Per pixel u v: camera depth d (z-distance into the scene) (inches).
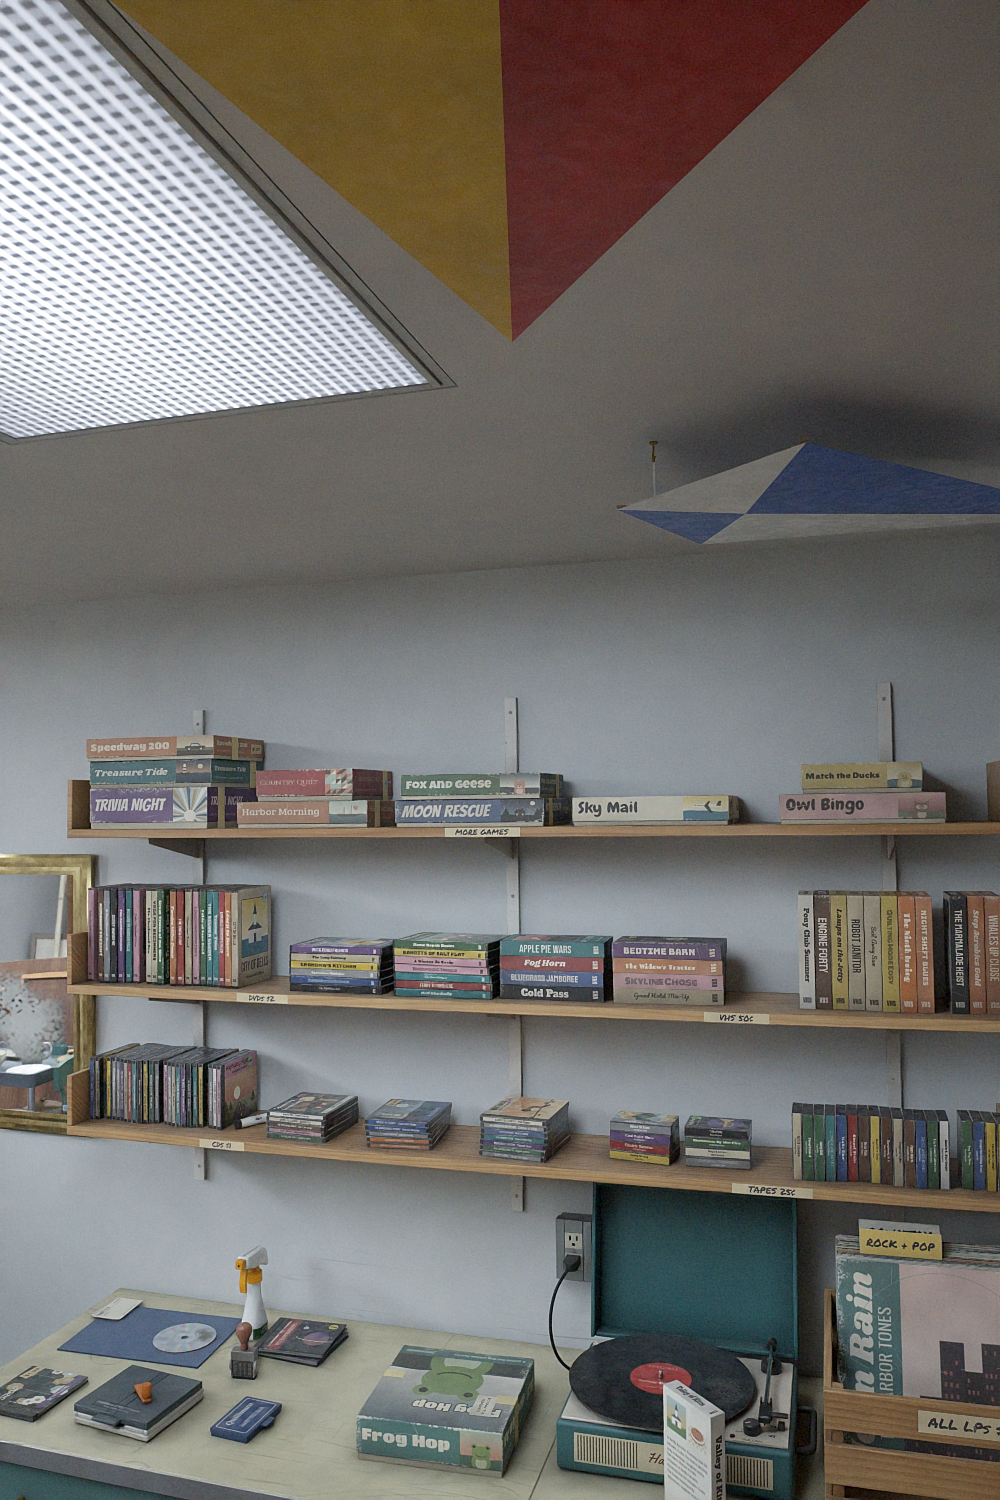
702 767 81.54
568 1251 80.86
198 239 35.45
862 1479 58.57
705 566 82.14
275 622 91.99
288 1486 65.04
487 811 77.04
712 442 56.58
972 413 52.50
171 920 85.22
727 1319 75.94
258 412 51.37
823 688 79.36
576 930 83.66
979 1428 57.05
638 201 25.94
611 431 54.74
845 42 26.35
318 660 90.72
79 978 86.81
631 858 82.73
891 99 28.57
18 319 40.97
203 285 38.64
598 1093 82.62
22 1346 95.97
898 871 77.36
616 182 25.03
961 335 43.53
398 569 86.42
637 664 83.25
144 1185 93.17
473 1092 85.36
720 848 80.91
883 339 43.91
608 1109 82.36
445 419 52.72
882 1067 77.06
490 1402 69.26
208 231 34.96
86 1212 94.67
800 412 52.26
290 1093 89.71
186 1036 92.64
